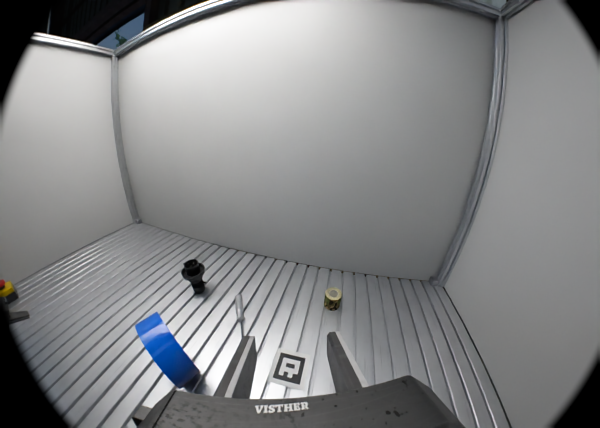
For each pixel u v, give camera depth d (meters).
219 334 0.375
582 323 0.105
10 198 0.220
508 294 0.287
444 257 0.561
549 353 0.142
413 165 0.483
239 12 0.404
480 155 0.425
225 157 0.591
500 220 0.357
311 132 0.509
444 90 0.391
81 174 0.508
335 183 0.550
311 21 0.391
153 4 0.914
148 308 0.388
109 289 0.398
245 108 0.518
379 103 0.444
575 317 0.120
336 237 0.615
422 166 0.478
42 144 0.318
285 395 0.274
